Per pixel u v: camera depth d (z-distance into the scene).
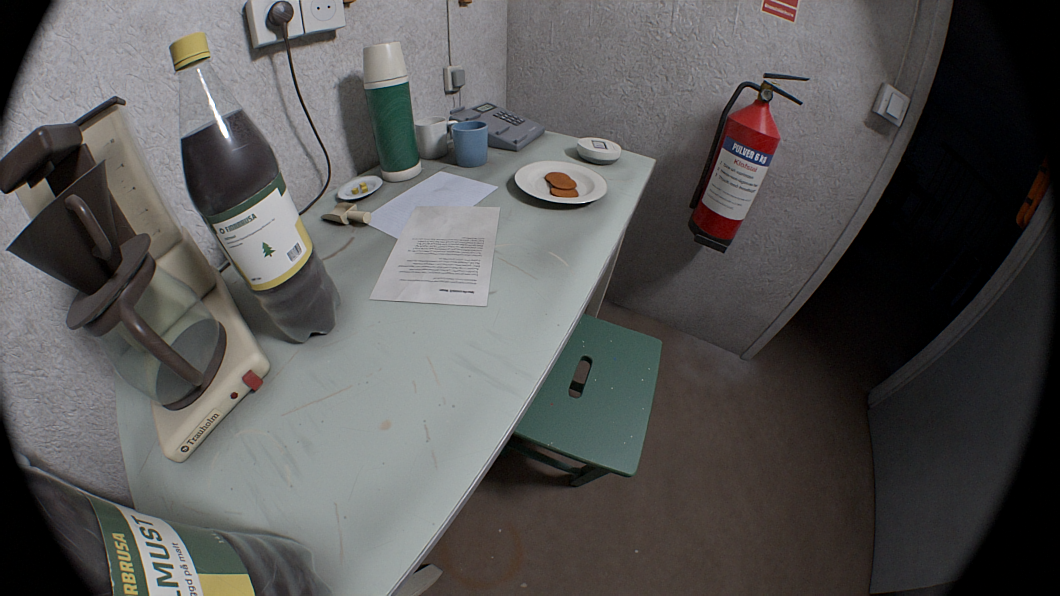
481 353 0.286
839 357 0.998
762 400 0.906
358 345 0.283
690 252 0.953
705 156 0.739
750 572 0.451
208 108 0.260
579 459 0.442
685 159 0.780
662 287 1.108
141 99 0.156
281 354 0.263
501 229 0.438
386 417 0.230
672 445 0.825
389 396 0.246
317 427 0.213
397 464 0.201
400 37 0.512
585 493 0.731
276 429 0.202
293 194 0.470
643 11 0.575
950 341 0.377
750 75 0.532
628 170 0.622
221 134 0.131
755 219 0.750
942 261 1.651
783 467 0.690
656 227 0.974
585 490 0.738
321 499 0.167
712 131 0.685
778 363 1.024
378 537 0.154
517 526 0.658
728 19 0.474
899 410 0.541
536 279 0.364
